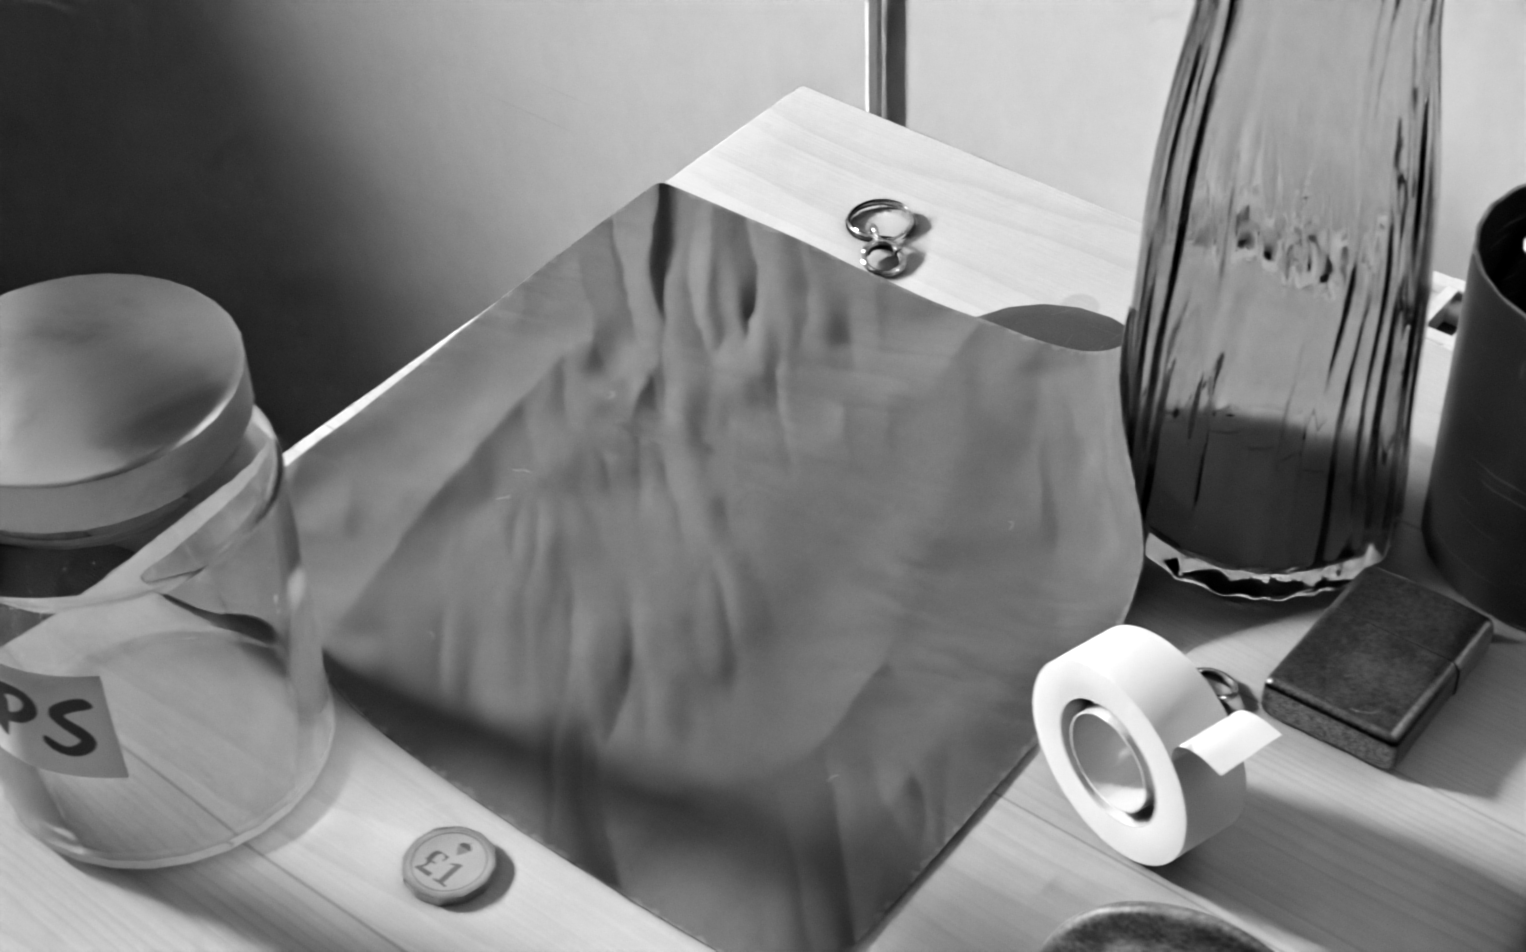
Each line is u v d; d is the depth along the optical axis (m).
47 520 0.562
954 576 0.705
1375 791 0.645
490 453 0.750
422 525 0.728
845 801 0.645
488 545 0.721
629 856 0.634
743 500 0.731
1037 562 0.709
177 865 0.637
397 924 0.621
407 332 1.370
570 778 0.654
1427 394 0.761
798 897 0.623
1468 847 0.630
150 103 1.412
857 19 1.028
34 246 1.593
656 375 0.775
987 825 0.640
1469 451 0.668
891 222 0.834
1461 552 0.687
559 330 0.792
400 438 0.757
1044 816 0.641
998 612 0.694
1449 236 0.899
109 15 1.390
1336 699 0.651
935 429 0.751
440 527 0.727
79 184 1.513
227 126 1.374
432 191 1.284
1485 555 0.679
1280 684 0.656
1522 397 0.642
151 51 1.382
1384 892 0.620
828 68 1.054
